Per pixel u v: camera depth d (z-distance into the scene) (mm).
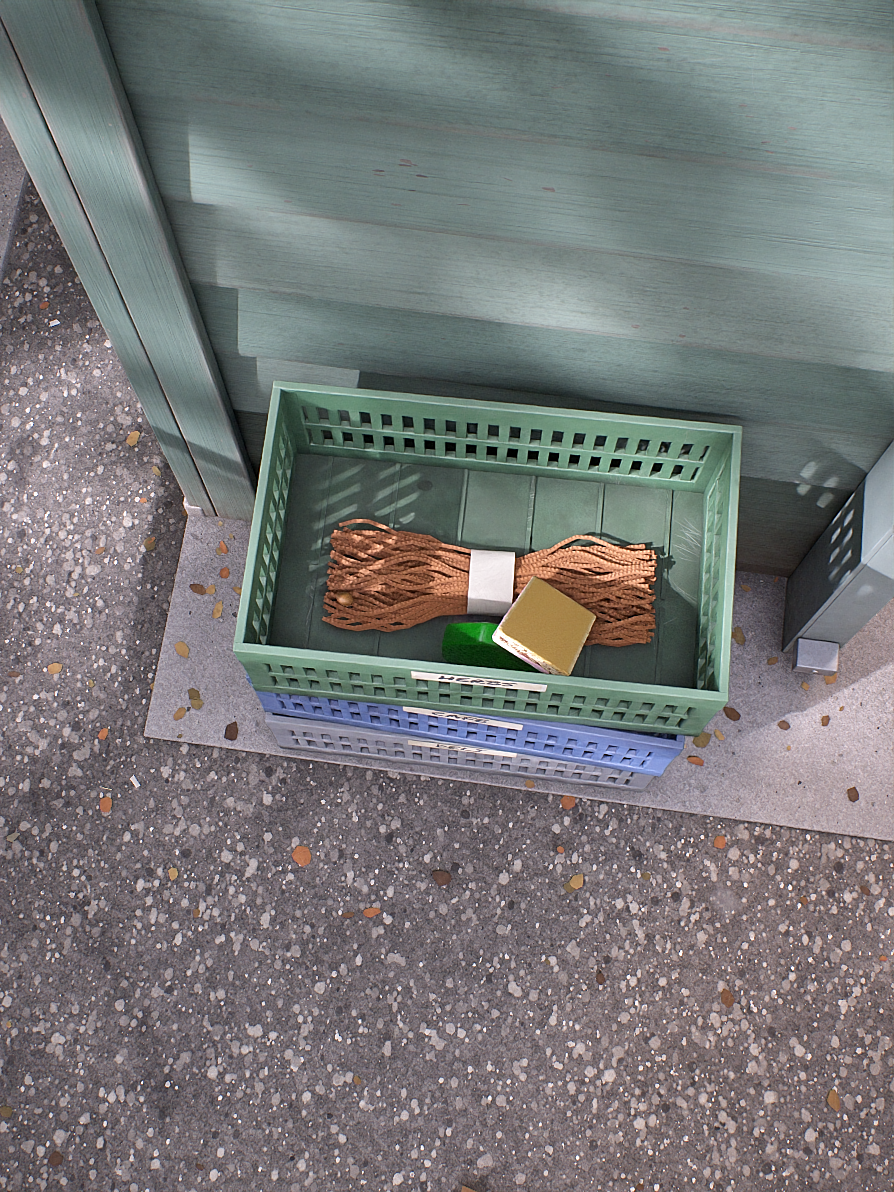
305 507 1369
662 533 1363
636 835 1592
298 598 1344
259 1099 1513
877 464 1319
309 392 1249
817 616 1503
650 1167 1495
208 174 1027
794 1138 1503
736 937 1561
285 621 1338
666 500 1372
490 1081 1519
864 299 1075
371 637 1333
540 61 864
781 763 1610
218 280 1172
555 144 932
